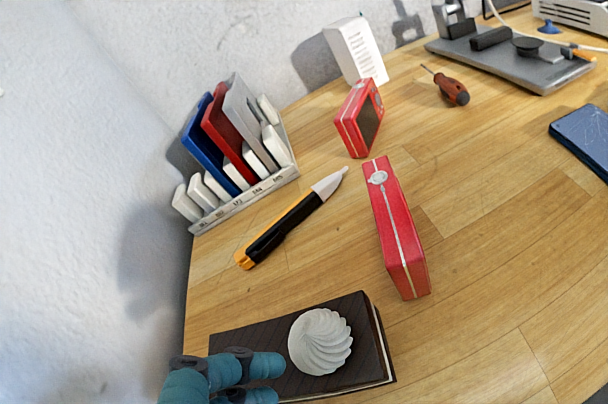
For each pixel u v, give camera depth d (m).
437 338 0.141
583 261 0.113
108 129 0.293
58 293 0.153
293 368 0.133
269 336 0.153
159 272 0.284
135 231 0.276
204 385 0.064
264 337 0.154
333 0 0.372
